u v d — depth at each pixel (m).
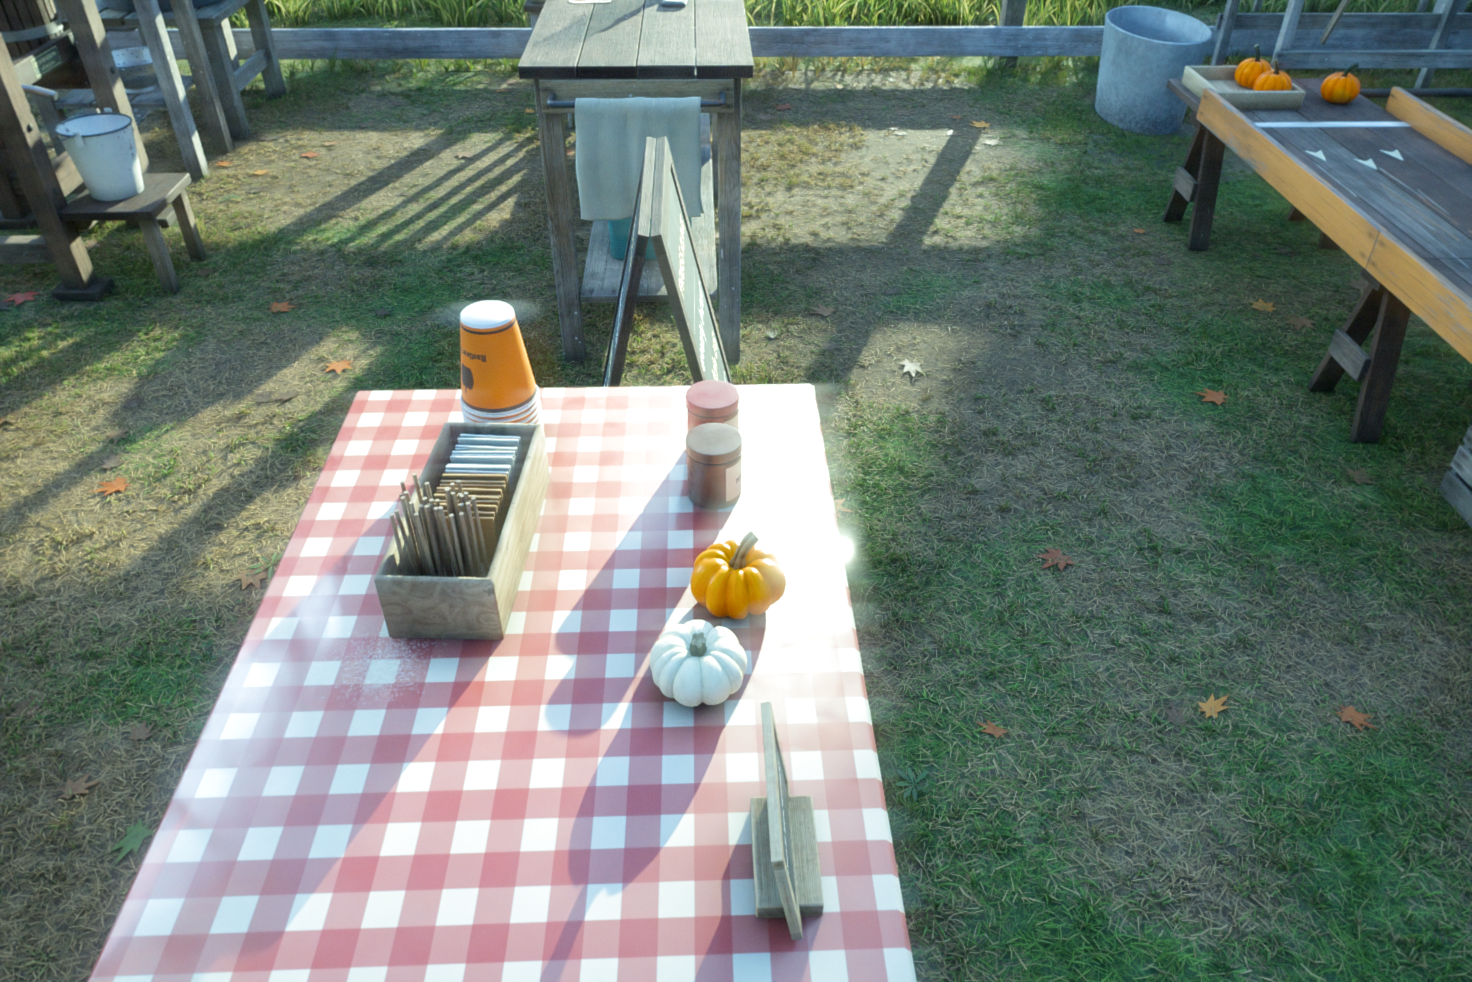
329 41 5.310
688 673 0.931
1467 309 2.360
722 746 0.923
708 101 2.617
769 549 1.057
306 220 3.957
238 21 5.914
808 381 3.099
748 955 0.773
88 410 2.952
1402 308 2.737
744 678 0.985
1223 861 1.853
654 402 1.353
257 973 0.759
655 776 0.897
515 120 4.820
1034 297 3.530
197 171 4.266
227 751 0.913
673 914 0.798
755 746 0.923
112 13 4.361
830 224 3.983
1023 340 3.302
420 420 1.316
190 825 0.855
